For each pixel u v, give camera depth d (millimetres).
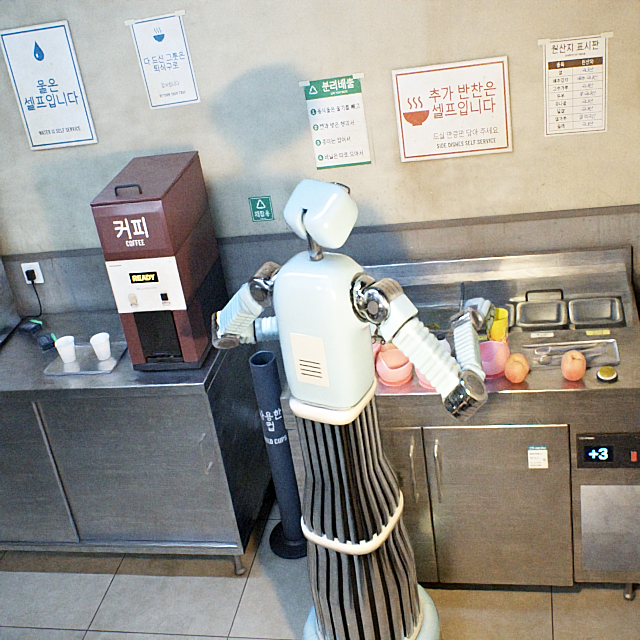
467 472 2948
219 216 3471
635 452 2799
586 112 2998
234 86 3227
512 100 3034
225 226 3485
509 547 3047
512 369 2767
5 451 3518
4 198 3649
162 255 3031
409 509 3068
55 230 3664
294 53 3126
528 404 2780
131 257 3062
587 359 2834
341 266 2378
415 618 2836
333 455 2544
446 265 3317
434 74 3044
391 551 2700
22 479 3566
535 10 2893
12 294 3744
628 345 2865
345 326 2370
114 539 3637
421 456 2960
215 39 3165
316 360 2435
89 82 3343
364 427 2550
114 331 3594
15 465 3540
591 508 2930
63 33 3270
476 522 3030
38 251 3728
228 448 3353
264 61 3162
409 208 3287
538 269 3233
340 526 2612
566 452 2832
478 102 3054
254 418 3663
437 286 3296
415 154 3183
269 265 2565
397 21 3002
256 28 3116
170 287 3081
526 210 3193
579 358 2731
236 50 3166
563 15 2881
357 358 2437
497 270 3282
